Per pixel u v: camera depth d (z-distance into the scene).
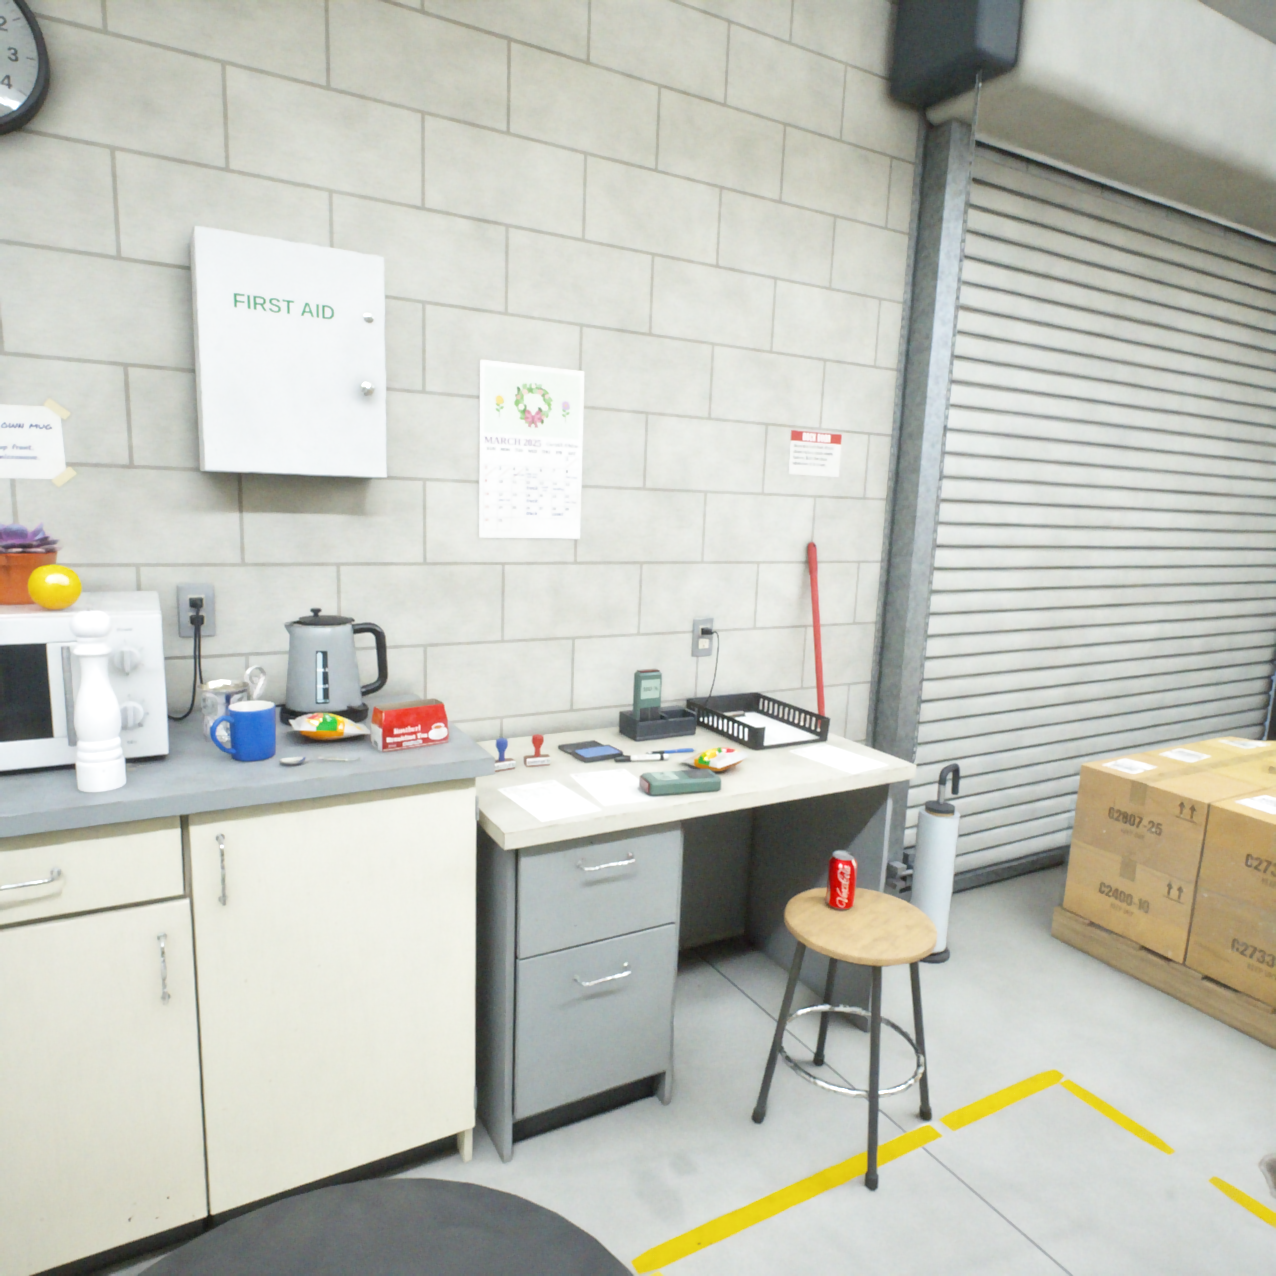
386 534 2.063
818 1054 2.181
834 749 2.296
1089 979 2.645
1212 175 2.916
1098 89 2.428
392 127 1.923
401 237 1.970
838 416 2.672
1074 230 2.946
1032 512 3.081
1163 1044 2.334
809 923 1.881
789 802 2.571
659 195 2.261
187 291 1.785
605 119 2.156
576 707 2.392
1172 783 2.627
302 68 1.819
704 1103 2.038
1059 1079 2.172
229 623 1.928
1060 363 3.022
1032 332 2.928
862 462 2.750
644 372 2.324
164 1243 1.600
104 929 1.401
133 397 1.770
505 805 1.795
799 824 2.536
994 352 2.855
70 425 1.726
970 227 2.715
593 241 2.194
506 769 2.021
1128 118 2.538
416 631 2.138
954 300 2.688
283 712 1.848
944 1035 2.336
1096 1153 1.926
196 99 1.738
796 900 1.990
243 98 1.777
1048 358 2.988
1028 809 3.359
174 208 1.751
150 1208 1.509
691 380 2.398
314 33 1.819
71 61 1.633
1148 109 2.543
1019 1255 1.655
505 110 2.035
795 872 2.563
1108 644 3.459
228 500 1.886
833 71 2.457
